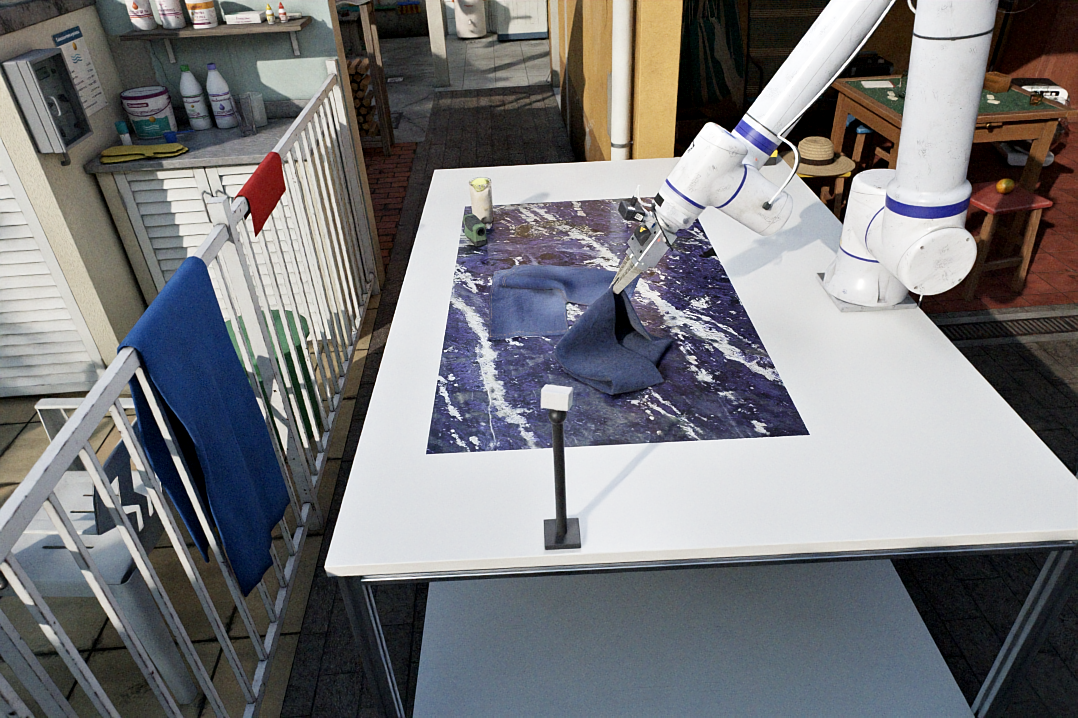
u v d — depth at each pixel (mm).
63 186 2645
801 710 1571
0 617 1433
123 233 2961
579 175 2642
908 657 1663
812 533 1200
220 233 1747
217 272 1743
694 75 3694
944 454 1342
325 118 2895
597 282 1947
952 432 1392
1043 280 3535
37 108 2435
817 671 1644
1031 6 5048
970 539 1190
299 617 2103
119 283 2974
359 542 1226
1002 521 1203
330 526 2396
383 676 1377
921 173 1443
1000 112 3323
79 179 2748
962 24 1276
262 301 2049
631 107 2920
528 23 8934
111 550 1774
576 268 2022
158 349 1380
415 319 1835
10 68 2362
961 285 3530
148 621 1765
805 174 3601
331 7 3049
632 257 1548
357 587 1232
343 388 2850
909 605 1777
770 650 1693
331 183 2922
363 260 3490
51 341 2918
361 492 1326
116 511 1232
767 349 1654
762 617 1767
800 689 1610
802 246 2082
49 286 2797
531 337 1739
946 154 1406
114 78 3052
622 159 2950
